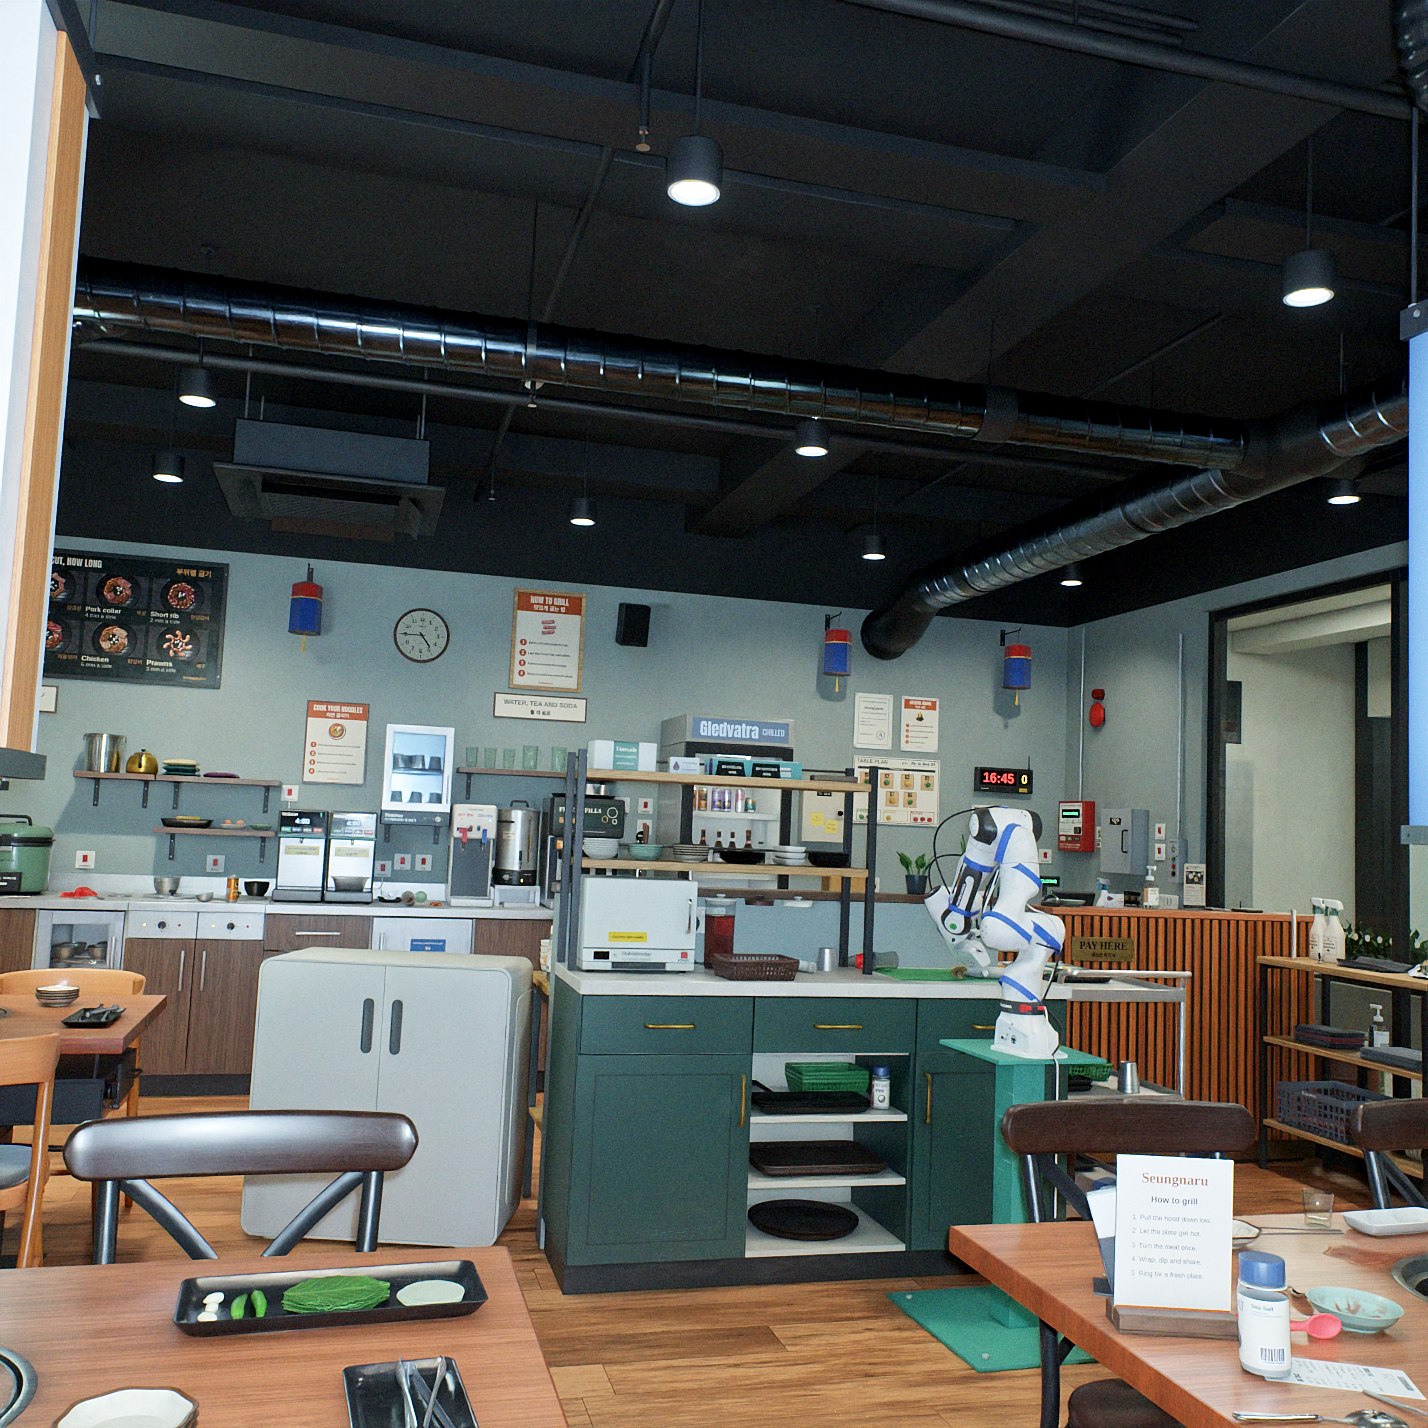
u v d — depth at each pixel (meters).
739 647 7.623
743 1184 3.848
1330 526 6.021
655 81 3.446
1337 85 2.855
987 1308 3.772
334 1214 4.129
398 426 6.454
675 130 3.115
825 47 3.267
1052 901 5.627
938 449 5.639
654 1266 3.841
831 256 4.437
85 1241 4.066
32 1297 1.629
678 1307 3.706
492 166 3.547
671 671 7.505
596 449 6.710
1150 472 5.100
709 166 2.847
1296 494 6.106
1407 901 5.538
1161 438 4.328
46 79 1.378
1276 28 2.725
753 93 3.482
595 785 7.341
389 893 6.720
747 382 3.958
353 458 5.553
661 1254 3.770
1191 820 6.870
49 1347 1.483
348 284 4.853
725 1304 3.745
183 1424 1.204
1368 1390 1.517
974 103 3.486
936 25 3.161
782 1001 3.919
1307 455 4.291
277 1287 1.661
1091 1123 2.296
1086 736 7.911
